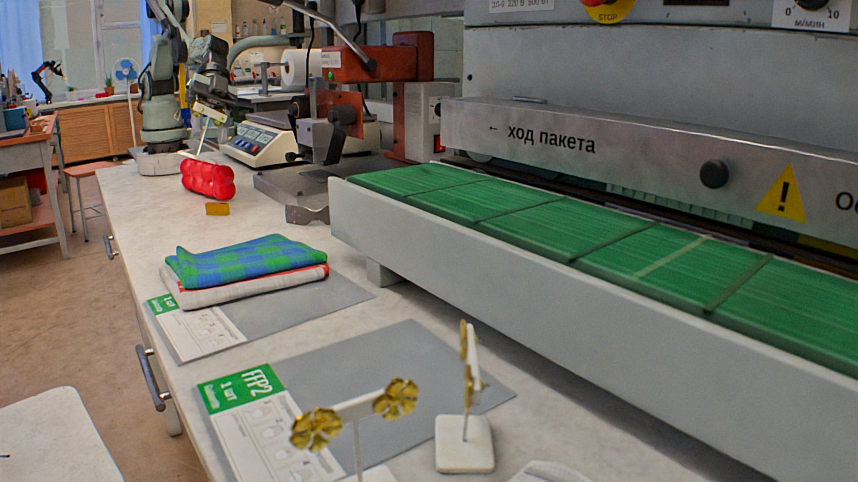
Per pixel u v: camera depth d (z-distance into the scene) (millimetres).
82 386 1610
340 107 829
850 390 207
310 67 3373
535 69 606
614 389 329
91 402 1533
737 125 430
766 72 398
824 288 303
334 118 827
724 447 269
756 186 366
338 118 831
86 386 1613
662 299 304
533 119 536
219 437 322
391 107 1342
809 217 336
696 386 279
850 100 346
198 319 476
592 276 343
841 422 212
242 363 414
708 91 445
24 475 533
